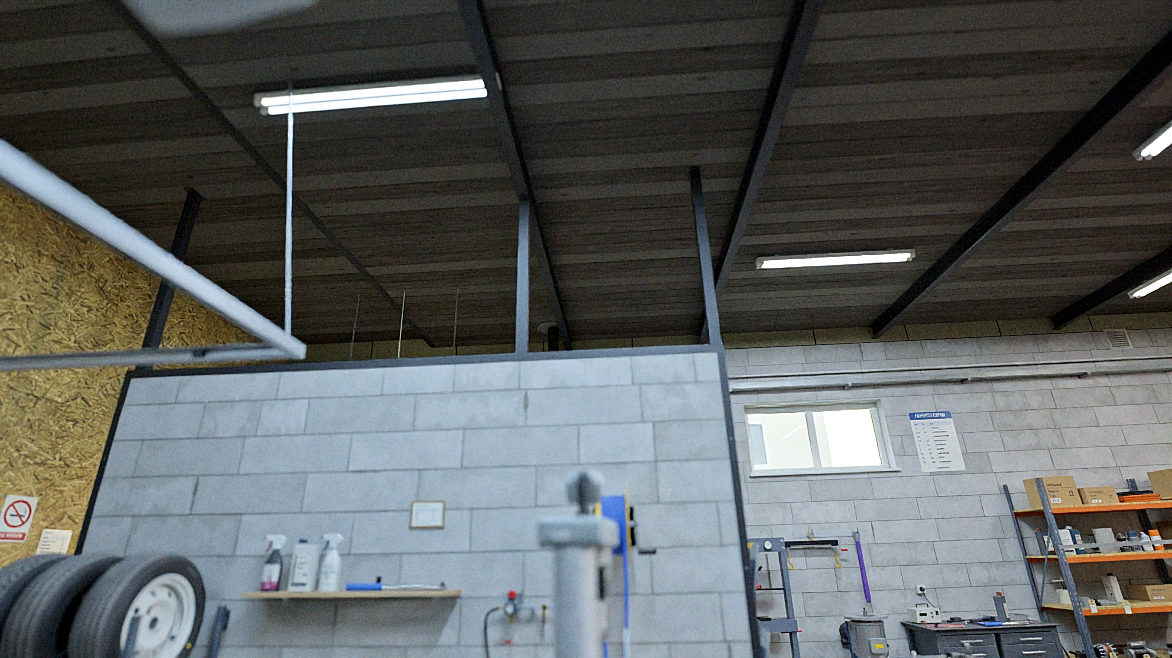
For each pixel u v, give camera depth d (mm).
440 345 6187
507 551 2655
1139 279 4812
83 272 3877
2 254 3338
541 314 5466
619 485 2733
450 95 2743
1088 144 3085
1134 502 4661
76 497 3737
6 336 3341
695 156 3344
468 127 3074
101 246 4028
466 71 2717
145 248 1416
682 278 4825
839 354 5883
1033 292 5256
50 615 2161
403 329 6021
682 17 2467
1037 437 5415
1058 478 4880
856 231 4172
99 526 2833
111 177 3544
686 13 2449
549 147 3242
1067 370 5522
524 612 2547
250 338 5675
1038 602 4823
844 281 4950
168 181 3594
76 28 2533
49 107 2970
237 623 2611
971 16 2478
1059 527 5094
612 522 1724
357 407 2984
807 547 5196
